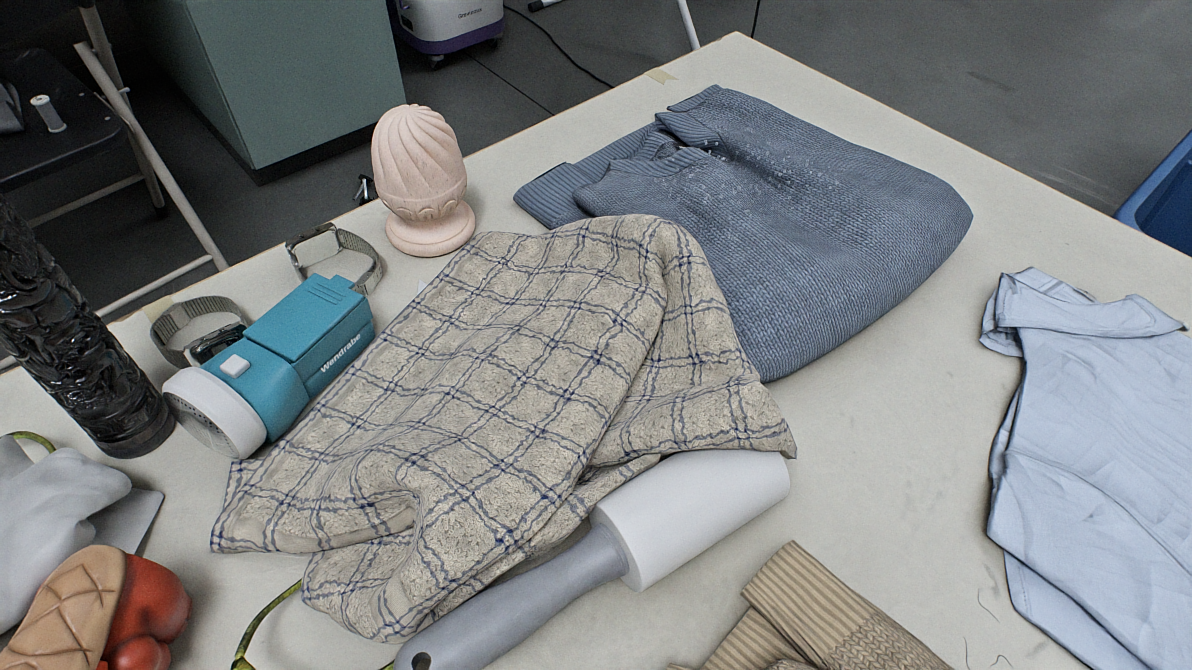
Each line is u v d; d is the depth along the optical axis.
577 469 0.378
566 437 0.387
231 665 0.321
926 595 0.386
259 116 1.583
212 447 0.413
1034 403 0.455
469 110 1.991
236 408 0.393
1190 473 0.424
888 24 2.391
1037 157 1.917
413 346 0.479
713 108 0.632
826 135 0.607
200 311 0.500
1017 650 0.369
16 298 0.328
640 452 0.394
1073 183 1.846
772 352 0.450
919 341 0.505
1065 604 0.379
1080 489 0.403
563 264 0.498
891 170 0.562
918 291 0.537
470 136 1.910
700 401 0.385
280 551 0.381
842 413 0.463
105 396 0.389
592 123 0.670
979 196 0.614
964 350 0.500
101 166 1.785
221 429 0.390
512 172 0.618
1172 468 0.425
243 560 0.389
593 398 0.407
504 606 0.341
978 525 0.414
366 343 0.482
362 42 1.642
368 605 0.340
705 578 0.389
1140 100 2.120
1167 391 0.464
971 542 0.407
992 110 2.062
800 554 0.369
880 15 2.432
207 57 1.450
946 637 0.372
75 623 0.296
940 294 0.536
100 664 0.310
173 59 1.746
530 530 0.347
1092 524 0.392
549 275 0.500
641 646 0.365
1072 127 2.016
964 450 0.447
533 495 0.356
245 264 0.537
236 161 1.808
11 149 1.107
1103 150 1.946
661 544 0.355
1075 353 0.471
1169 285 0.549
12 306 0.329
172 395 0.391
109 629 0.308
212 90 1.563
